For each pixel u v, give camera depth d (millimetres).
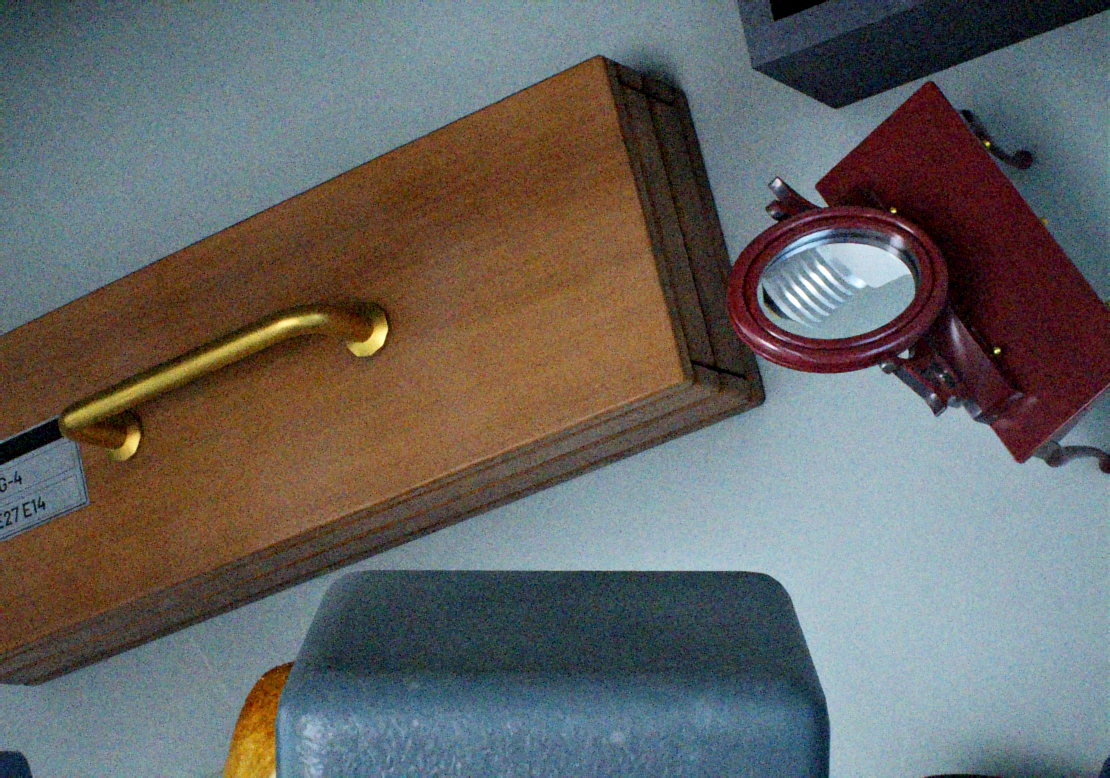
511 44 848
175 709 883
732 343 783
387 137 867
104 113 928
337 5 884
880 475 769
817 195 789
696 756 163
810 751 164
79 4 940
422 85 863
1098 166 747
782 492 784
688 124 809
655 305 757
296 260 820
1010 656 743
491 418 779
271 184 888
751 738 163
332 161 877
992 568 749
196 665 880
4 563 864
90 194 926
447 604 184
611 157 770
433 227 797
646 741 163
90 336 857
